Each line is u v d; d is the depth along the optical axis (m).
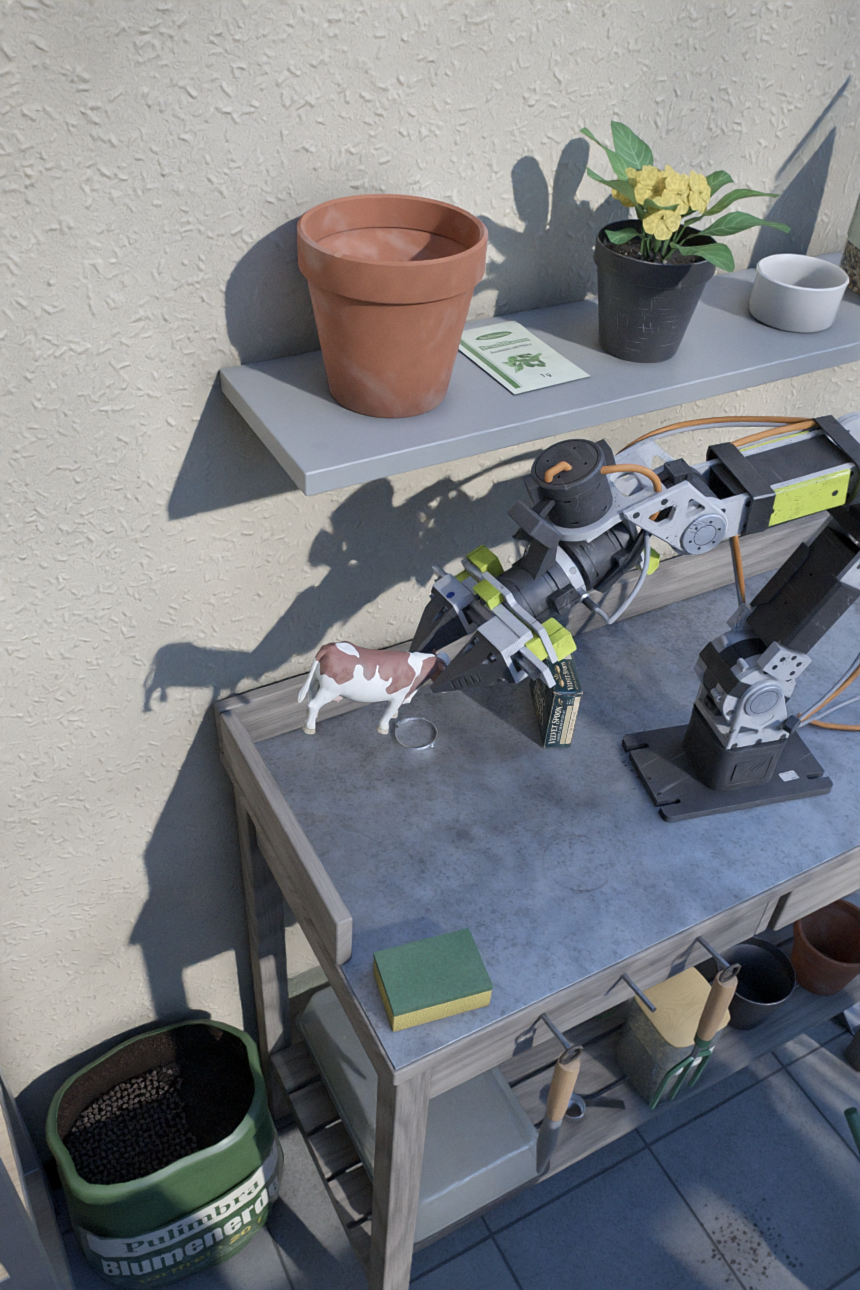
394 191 0.932
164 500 1.010
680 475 0.943
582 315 1.073
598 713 1.306
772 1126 1.806
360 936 1.054
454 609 0.960
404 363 0.857
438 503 1.181
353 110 0.871
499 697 1.318
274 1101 1.727
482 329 1.032
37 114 0.764
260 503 1.065
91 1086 1.469
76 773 1.166
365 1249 1.427
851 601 1.061
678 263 0.963
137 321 0.892
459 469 1.166
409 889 1.098
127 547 1.021
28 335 0.856
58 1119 1.424
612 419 0.956
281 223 0.900
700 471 0.978
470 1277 1.610
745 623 1.133
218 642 1.150
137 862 1.302
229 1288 1.583
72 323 0.867
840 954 1.777
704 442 1.336
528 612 0.932
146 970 1.443
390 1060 0.960
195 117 0.816
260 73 0.820
